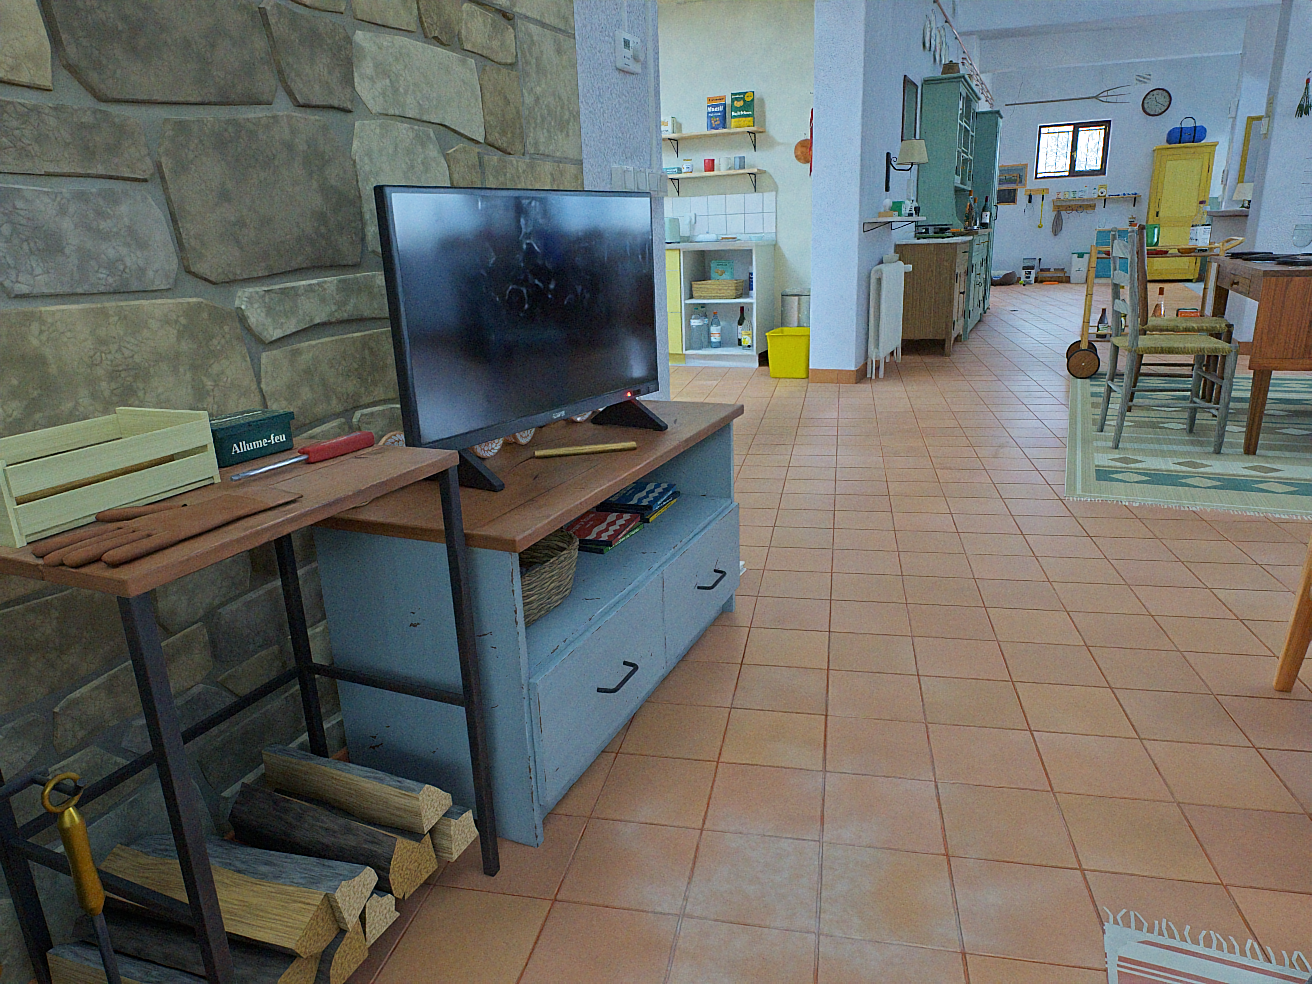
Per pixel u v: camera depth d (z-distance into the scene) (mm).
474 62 1802
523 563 1749
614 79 2321
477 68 1813
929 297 6524
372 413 1595
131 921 1112
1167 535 2747
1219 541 2679
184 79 1206
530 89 1965
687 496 2256
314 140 1417
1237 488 3173
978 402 4876
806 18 6025
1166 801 1507
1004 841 1424
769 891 1337
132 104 1153
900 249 6507
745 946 1236
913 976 1176
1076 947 1211
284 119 1360
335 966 1074
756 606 2351
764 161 6411
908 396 5129
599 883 1368
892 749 1685
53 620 1109
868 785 1580
